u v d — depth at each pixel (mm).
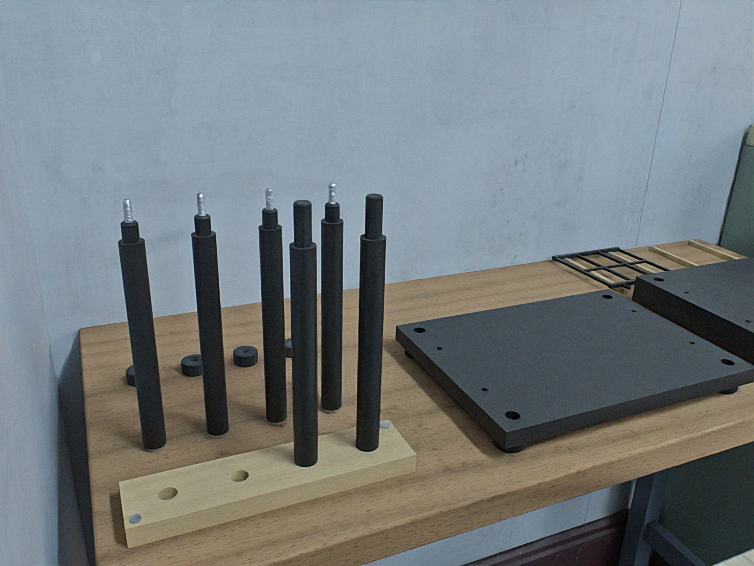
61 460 654
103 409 582
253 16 684
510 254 934
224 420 543
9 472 344
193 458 523
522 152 880
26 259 591
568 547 1209
